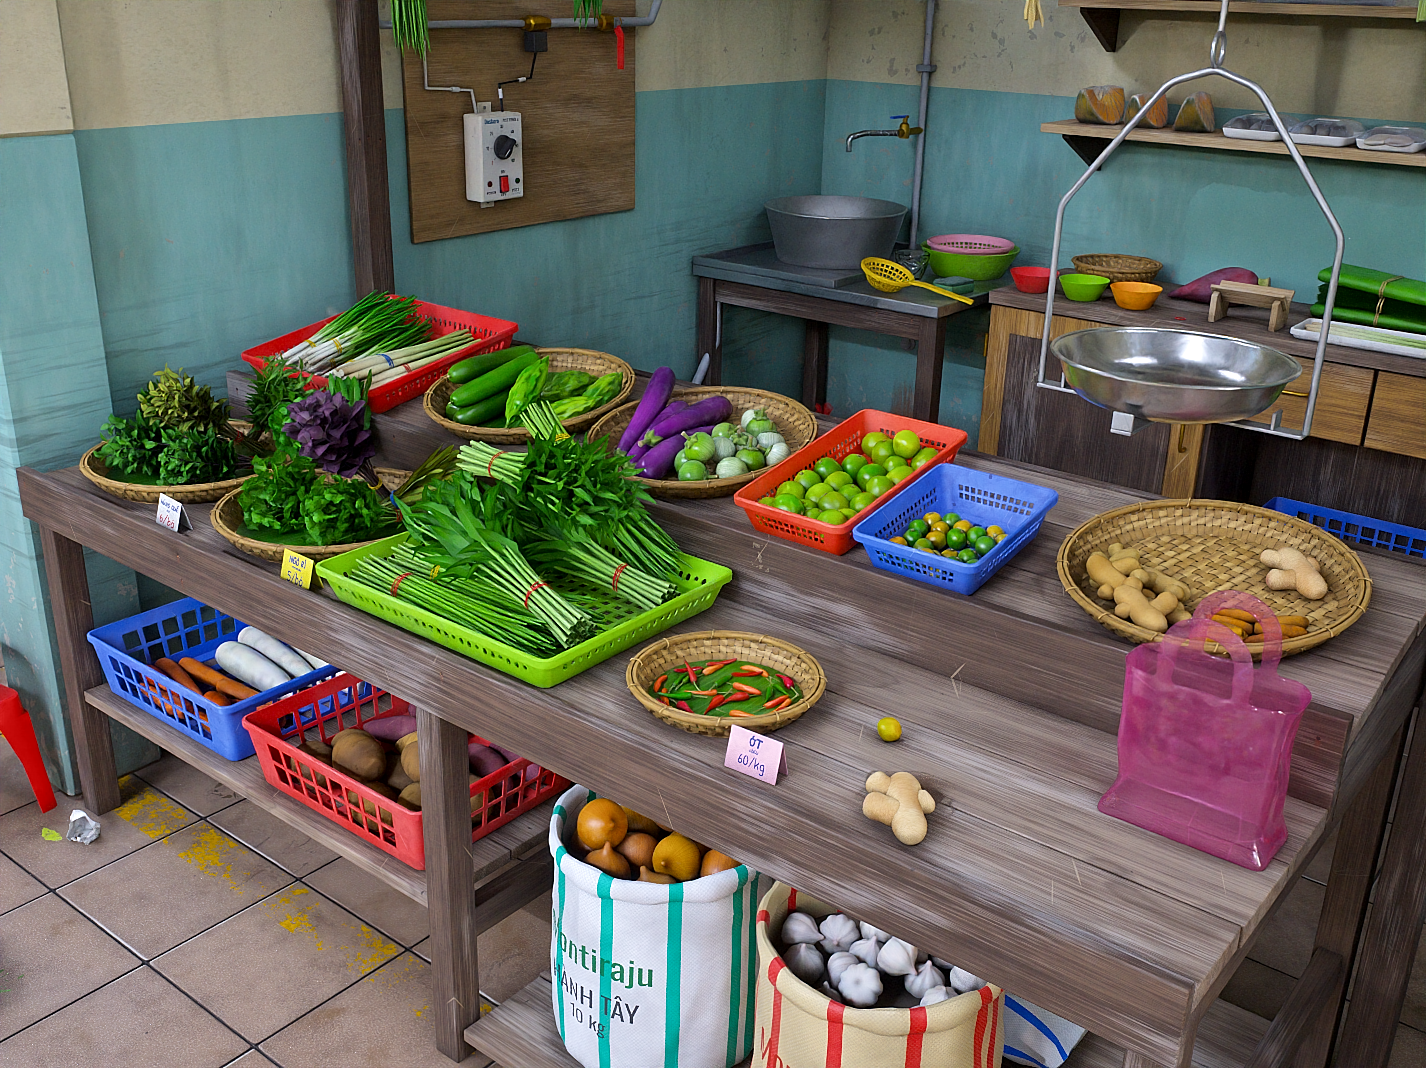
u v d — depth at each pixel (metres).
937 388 3.581
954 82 3.947
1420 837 1.882
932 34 3.949
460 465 2.109
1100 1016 1.308
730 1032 1.969
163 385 2.402
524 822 2.228
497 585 1.888
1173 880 1.432
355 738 2.236
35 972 2.273
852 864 1.453
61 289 2.477
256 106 2.743
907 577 1.862
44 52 2.355
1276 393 1.434
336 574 1.968
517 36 3.201
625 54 3.489
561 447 1.977
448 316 2.869
